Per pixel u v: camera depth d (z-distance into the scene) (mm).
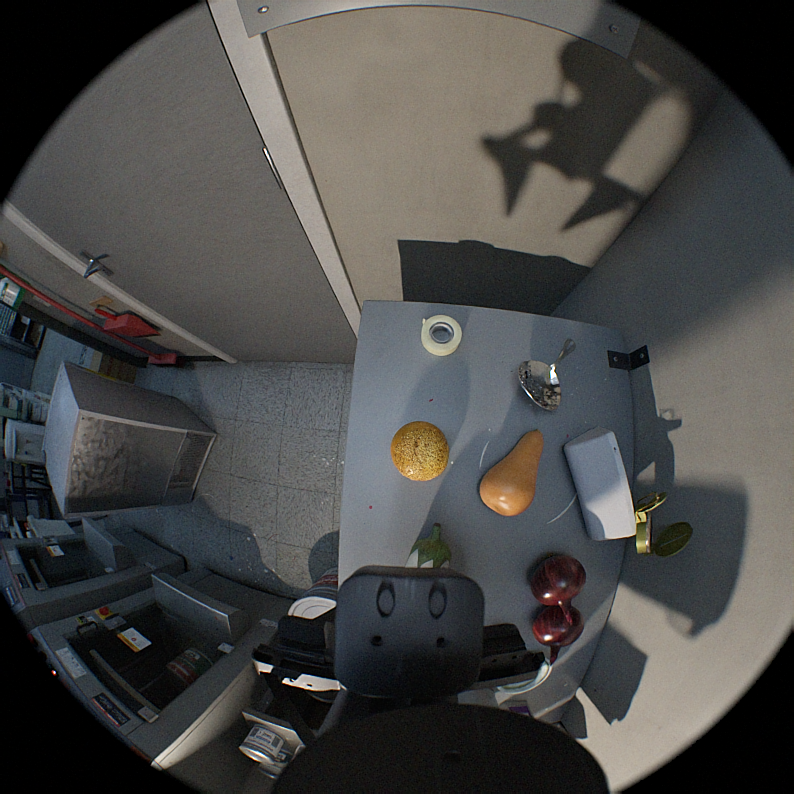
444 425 355
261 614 846
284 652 99
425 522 330
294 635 108
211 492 1200
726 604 82
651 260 282
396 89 178
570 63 91
